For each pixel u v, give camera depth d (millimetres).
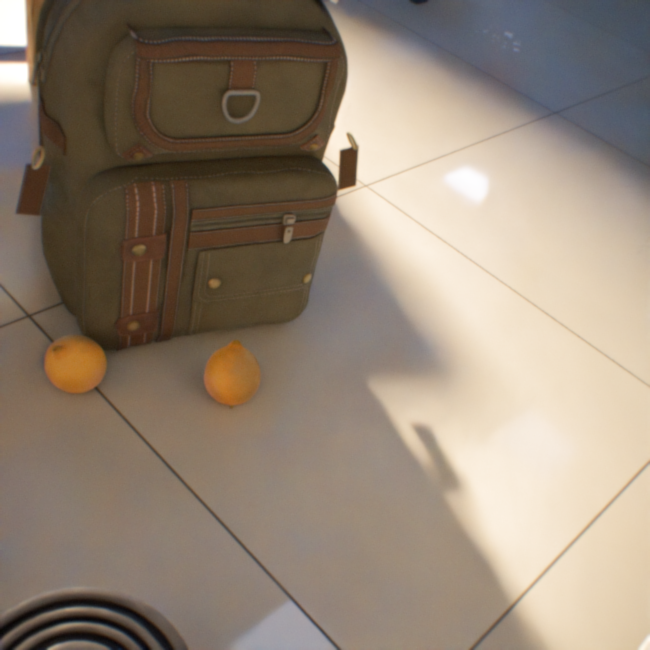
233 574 753
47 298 970
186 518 786
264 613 730
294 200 858
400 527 830
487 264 1216
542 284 1207
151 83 701
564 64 1895
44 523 751
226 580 747
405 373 1002
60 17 733
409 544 817
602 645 777
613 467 956
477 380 1020
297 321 1033
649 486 946
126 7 700
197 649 694
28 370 882
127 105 719
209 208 815
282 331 1013
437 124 1527
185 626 706
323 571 774
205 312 915
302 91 778
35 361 894
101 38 705
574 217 1375
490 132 1549
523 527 863
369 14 1874
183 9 712
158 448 841
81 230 805
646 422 1027
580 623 790
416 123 1513
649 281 1274
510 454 938
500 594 796
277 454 867
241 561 764
